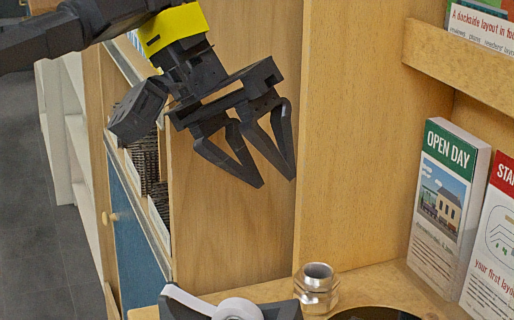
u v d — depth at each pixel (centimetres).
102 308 200.6
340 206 80.8
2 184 278.5
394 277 84.0
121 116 55.3
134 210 101.2
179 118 66.3
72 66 200.6
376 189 81.9
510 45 62.7
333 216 81.0
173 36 57.3
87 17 52.6
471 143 71.1
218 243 80.7
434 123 76.9
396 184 82.9
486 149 70.2
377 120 77.8
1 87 405.6
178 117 66.2
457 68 65.9
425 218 80.8
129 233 113.7
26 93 394.2
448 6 71.3
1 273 215.7
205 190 77.1
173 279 82.3
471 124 78.3
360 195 81.3
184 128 66.4
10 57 48.2
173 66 59.0
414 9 73.7
